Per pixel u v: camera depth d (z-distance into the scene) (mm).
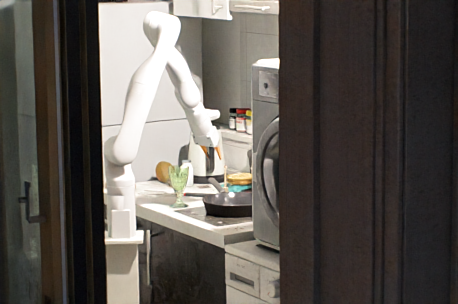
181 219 4310
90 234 2661
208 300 4235
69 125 2596
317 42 1706
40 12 2549
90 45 2599
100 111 2631
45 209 2622
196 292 4301
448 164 1627
